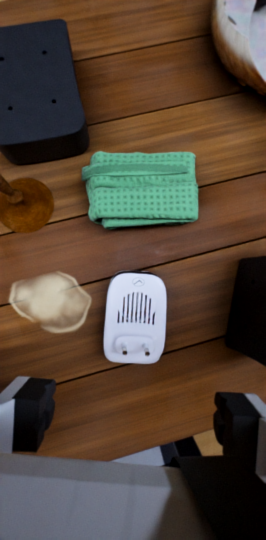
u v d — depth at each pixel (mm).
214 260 255
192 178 233
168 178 229
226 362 245
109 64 273
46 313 242
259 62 274
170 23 280
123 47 275
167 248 254
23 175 256
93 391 237
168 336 245
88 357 240
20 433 80
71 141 232
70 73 226
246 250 257
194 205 227
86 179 232
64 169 258
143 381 240
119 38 276
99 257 250
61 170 258
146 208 223
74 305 244
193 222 258
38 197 243
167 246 254
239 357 246
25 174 256
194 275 252
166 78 274
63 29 230
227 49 242
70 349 240
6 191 204
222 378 243
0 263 246
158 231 256
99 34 275
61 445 231
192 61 277
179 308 248
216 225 259
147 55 276
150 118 268
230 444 79
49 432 232
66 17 276
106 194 223
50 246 250
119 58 274
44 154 242
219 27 243
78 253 250
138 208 222
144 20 279
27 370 236
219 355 245
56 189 255
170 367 242
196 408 239
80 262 249
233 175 265
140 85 271
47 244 250
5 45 226
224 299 251
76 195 256
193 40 280
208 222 259
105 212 221
